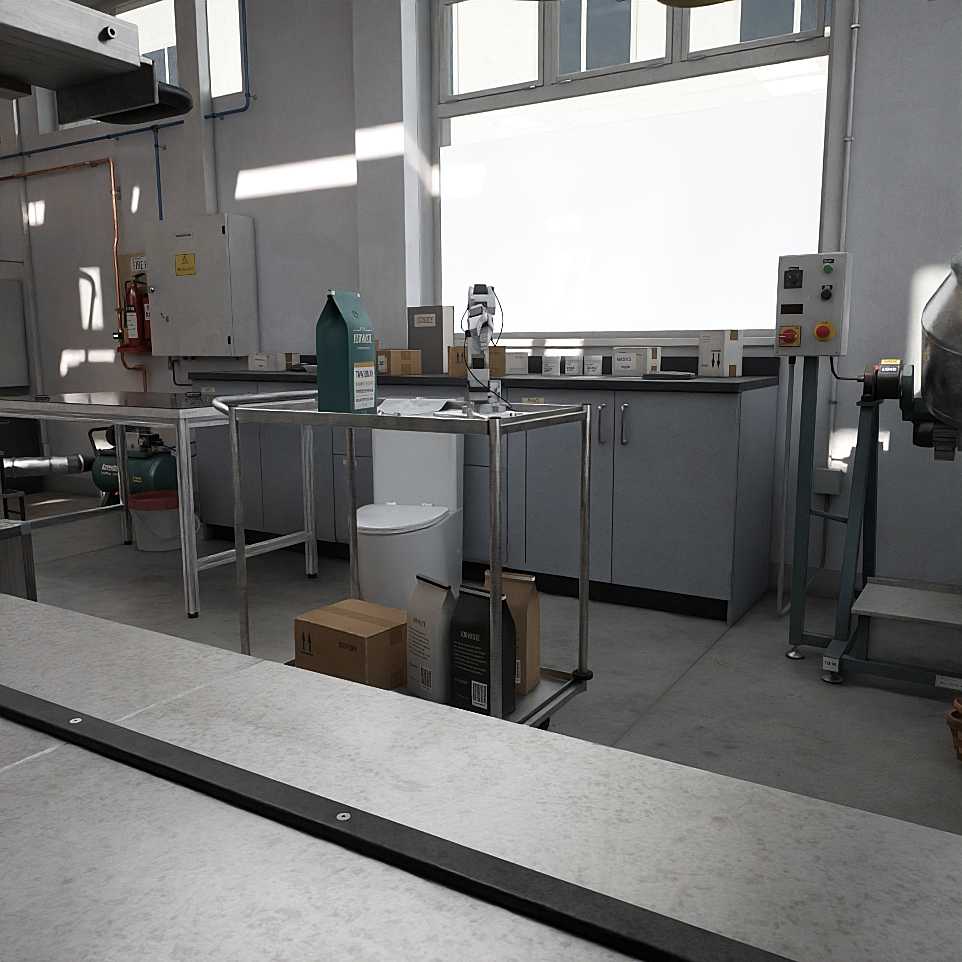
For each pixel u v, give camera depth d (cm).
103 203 561.1
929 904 41.2
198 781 51.9
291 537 377.7
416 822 48.5
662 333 392.4
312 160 467.5
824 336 261.9
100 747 56.8
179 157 519.4
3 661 73.6
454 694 215.6
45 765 55.3
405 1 414.4
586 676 228.2
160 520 442.2
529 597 222.4
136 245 550.2
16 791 52.1
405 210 427.2
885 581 282.5
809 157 352.4
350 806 48.7
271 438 429.8
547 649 299.7
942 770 213.8
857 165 331.2
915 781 208.5
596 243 404.9
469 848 44.6
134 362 567.0
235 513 224.2
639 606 346.8
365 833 46.0
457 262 445.5
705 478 318.2
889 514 342.5
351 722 61.4
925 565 338.3
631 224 394.9
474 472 370.3
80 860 45.1
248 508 445.2
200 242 489.0
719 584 321.0
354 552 265.7
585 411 218.5
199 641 309.5
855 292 337.7
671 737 232.4
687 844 46.2
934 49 313.1
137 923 40.1
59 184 581.6
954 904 41.2
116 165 549.5
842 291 260.7
